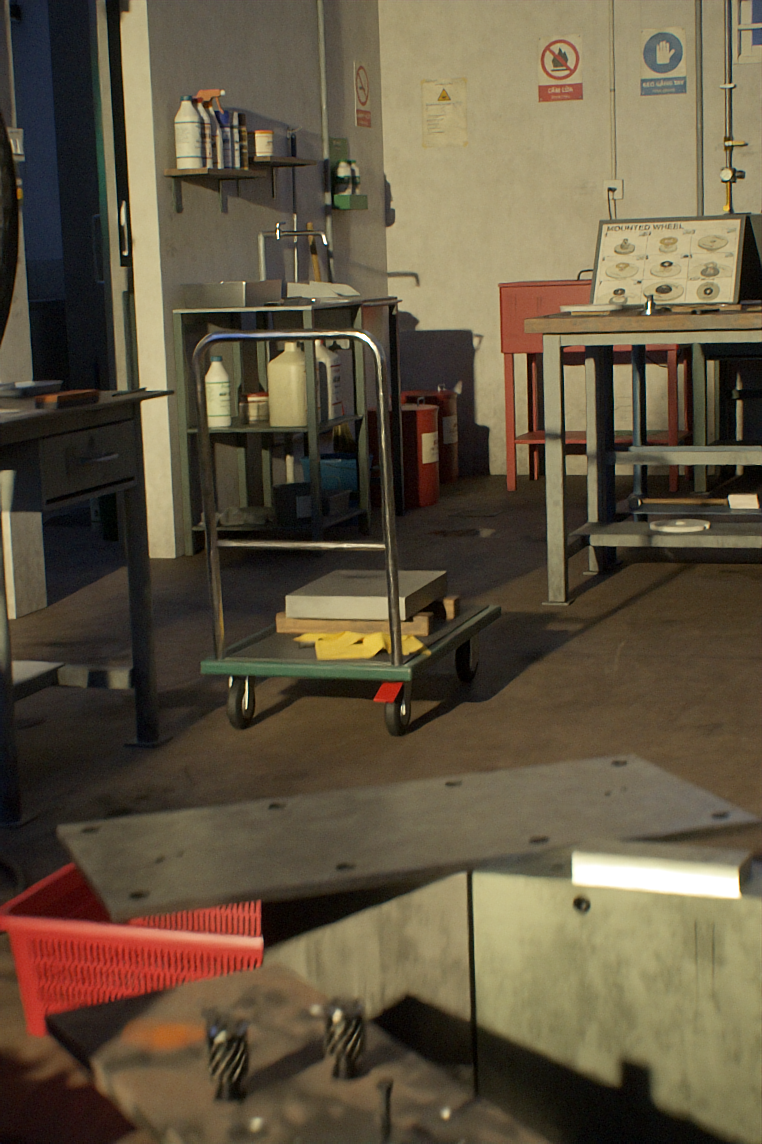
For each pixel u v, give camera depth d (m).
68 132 9.124
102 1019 1.910
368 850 2.258
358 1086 1.736
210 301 6.861
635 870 2.169
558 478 5.735
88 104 9.072
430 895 2.228
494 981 2.220
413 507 8.083
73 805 3.835
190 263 7.025
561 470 5.729
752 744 4.112
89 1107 2.464
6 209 3.256
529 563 6.557
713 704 4.477
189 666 5.100
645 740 4.176
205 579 6.469
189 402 7.036
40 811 3.802
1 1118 2.441
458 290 9.050
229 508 7.058
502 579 6.261
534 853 2.234
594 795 2.450
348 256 8.618
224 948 2.552
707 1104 2.148
